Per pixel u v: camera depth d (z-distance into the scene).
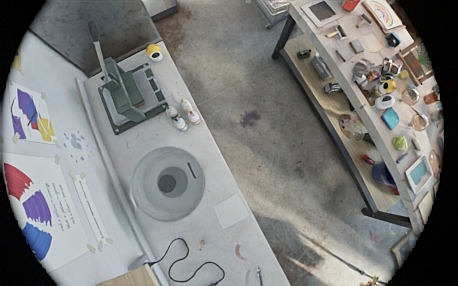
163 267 0.939
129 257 0.783
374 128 1.209
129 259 0.776
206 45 2.141
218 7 2.231
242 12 2.216
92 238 0.643
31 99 0.643
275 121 1.988
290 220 1.823
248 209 0.988
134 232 0.913
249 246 0.956
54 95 0.807
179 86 1.103
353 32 1.320
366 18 1.314
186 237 0.965
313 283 1.713
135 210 0.989
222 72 2.083
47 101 0.741
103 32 1.010
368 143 1.743
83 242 0.591
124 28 1.062
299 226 1.812
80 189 0.712
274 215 1.832
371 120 1.207
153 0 1.923
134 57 1.138
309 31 1.349
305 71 1.867
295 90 2.044
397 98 1.232
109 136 1.056
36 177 0.531
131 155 1.038
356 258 1.745
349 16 1.346
